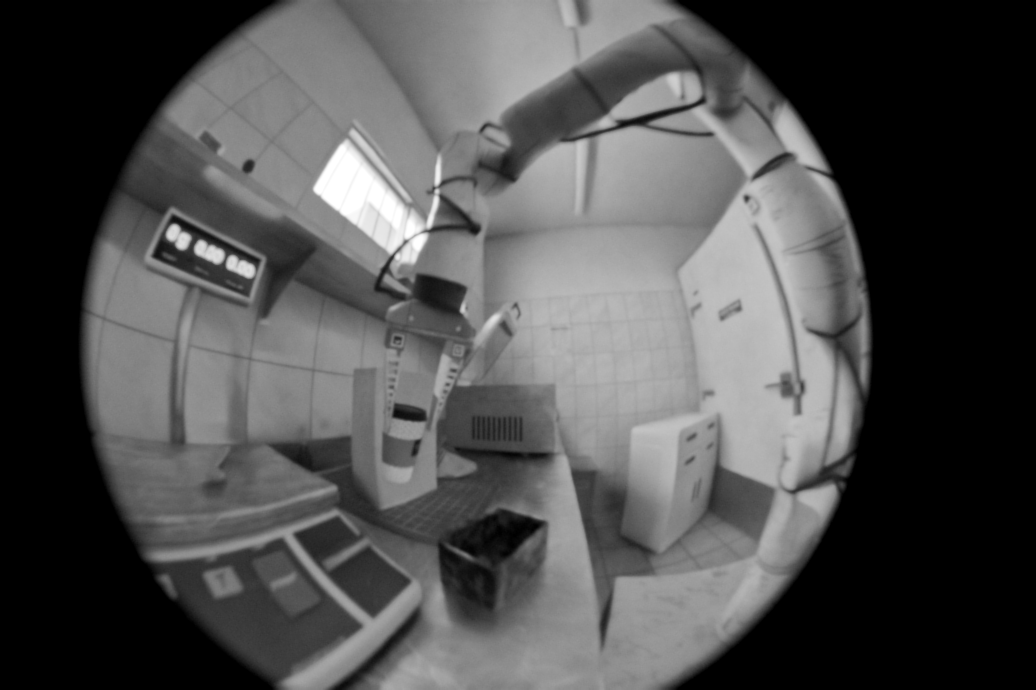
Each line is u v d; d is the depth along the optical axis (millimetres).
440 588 175
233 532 77
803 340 330
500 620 123
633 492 1095
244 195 192
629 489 1135
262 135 270
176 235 118
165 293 153
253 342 380
